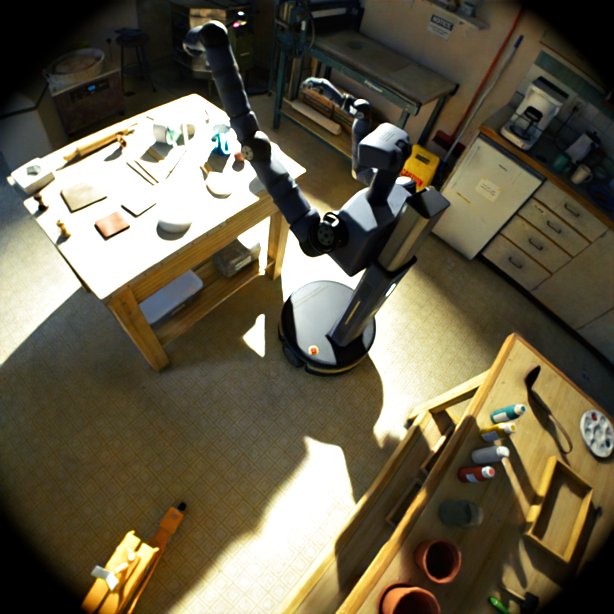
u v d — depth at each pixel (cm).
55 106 217.2
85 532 129.3
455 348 213.7
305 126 266.1
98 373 164.2
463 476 86.8
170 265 123.5
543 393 108.3
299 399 178.4
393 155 88.0
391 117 283.7
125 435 153.1
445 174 272.9
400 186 113.6
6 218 196.7
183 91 298.4
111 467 144.9
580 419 106.1
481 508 86.1
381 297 126.4
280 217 163.8
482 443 95.6
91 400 157.2
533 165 181.0
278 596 132.8
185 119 139.3
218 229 124.7
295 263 222.5
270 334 193.7
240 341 188.1
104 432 151.6
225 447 159.9
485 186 207.0
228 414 167.7
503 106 219.7
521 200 196.6
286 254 224.7
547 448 98.5
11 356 157.8
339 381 187.7
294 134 293.4
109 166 126.4
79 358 165.7
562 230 194.1
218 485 151.0
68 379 159.4
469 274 249.0
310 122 269.9
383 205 106.6
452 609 72.2
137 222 115.5
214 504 146.7
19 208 202.4
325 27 224.3
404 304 223.1
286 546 143.6
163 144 138.1
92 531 130.2
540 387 109.3
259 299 203.7
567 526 86.3
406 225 95.9
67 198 114.0
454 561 72.6
